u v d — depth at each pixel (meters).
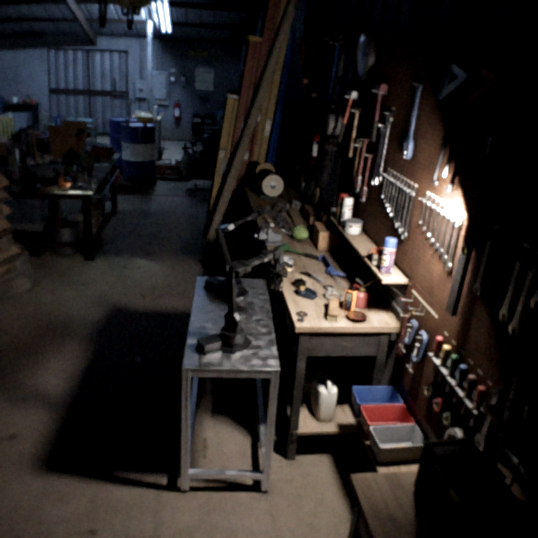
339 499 2.870
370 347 2.899
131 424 3.325
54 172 5.797
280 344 3.944
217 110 13.653
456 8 2.317
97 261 5.777
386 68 3.093
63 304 4.777
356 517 1.810
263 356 2.674
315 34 4.622
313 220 4.409
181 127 13.697
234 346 2.708
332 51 4.414
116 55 12.992
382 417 2.797
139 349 4.157
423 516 1.637
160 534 2.566
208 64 13.200
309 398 3.343
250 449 3.191
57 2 9.999
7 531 2.443
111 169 6.701
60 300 4.846
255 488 2.904
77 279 5.302
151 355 4.088
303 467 3.081
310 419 3.150
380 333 2.873
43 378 3.705
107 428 3.273
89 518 2.612
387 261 2.752
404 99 2.823
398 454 2.503
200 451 3.145
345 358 3.902
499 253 1.927
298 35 6.382
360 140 3.469
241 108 5.773
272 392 2.621
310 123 4.979
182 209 7.905
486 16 2.213
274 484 2.942
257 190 5.512
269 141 7.255
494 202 1.964
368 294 3.213
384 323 2.867
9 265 4.874
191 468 3.010
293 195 5.420
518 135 1.813
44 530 2.496
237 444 3.224
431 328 2.464
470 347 2.118
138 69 13.028
